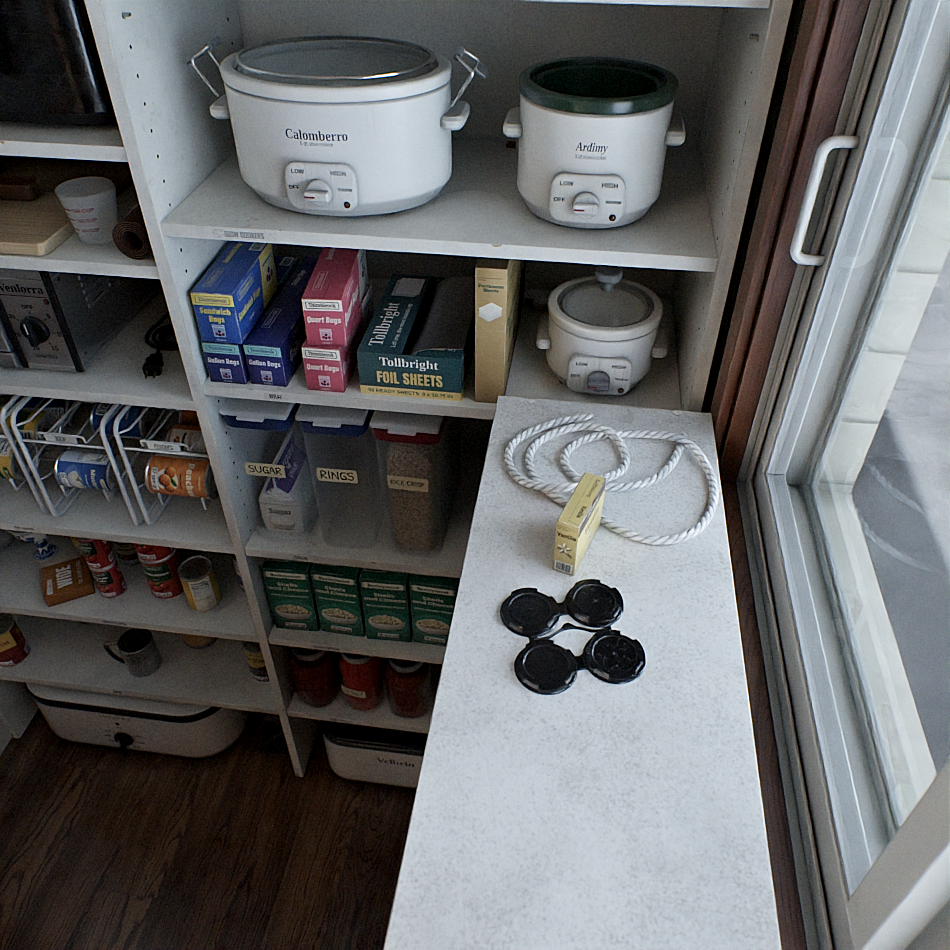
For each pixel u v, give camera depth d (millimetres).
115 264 1120
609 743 710
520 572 861
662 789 678
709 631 802
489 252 1032
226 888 1779
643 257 1007
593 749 705
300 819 1896
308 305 1140
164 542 1487
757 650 883
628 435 1028
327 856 1831
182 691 1838
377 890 1776
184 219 1077
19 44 982
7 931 1712
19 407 1376
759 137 895
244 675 1870
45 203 1228
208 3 1146
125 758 2012
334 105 966
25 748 2032
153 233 1077
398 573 1525
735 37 1023
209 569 1639
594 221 1011
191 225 1066
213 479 1445
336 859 1826
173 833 1870
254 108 996
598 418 1065
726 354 1022
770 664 869
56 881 1789
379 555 1453
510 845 642
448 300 1273
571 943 589
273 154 1022
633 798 672
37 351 1284
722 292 1018
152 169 1040
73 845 1849
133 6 965
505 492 956
